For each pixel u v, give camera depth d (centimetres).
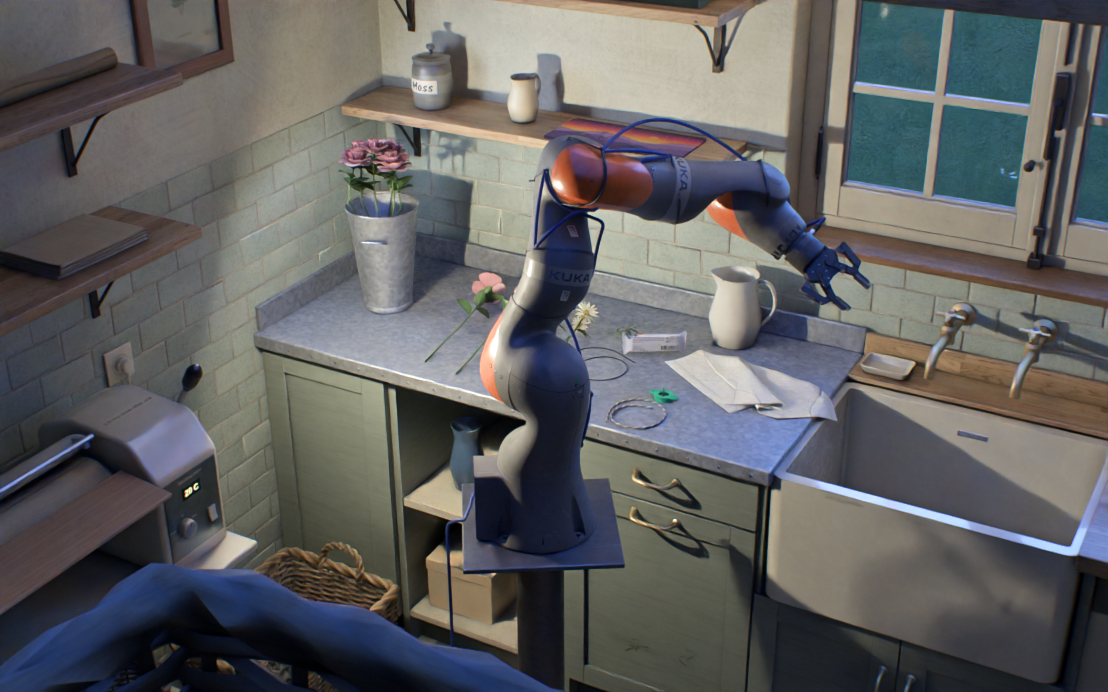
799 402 335.2
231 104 349.4
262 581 51.1
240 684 52.4
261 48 354.7
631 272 385.6
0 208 294.4
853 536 305.6
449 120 371.6
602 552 295.2
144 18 315.7
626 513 337.6
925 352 348.7
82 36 303.7
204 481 305.4
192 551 307.3
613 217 381.5
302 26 366.7
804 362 354.2
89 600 296.7
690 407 334.6
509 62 379.2
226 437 374.8
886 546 302.4
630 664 357.6
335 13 377.5
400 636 48.2
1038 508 332.8
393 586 378.7
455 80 390.2
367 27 391.1
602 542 298.5
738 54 345.4
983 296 338.0
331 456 382.8
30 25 291.1
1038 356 322.1
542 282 279.0
